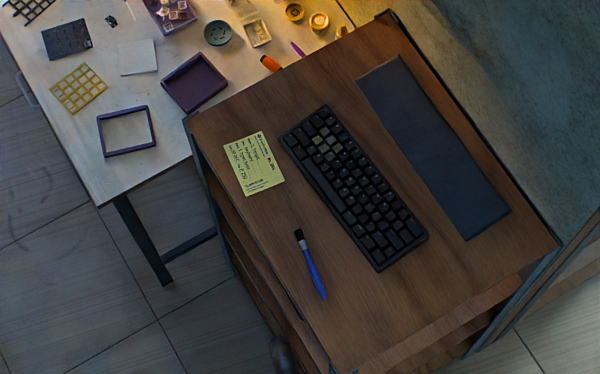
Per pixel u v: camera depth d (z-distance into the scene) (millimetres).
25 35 2014
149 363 2514
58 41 2003
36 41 2008
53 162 2724
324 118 1653
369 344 1545
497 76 1496
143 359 2519
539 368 2488
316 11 2019
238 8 2026
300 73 1722
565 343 2510
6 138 2754
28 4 2039
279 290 1858
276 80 1718
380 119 1685
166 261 2447
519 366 2491
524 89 1433
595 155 1336
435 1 1565
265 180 1650
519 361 2496
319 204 1632
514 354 2503
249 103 1703
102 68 1982
